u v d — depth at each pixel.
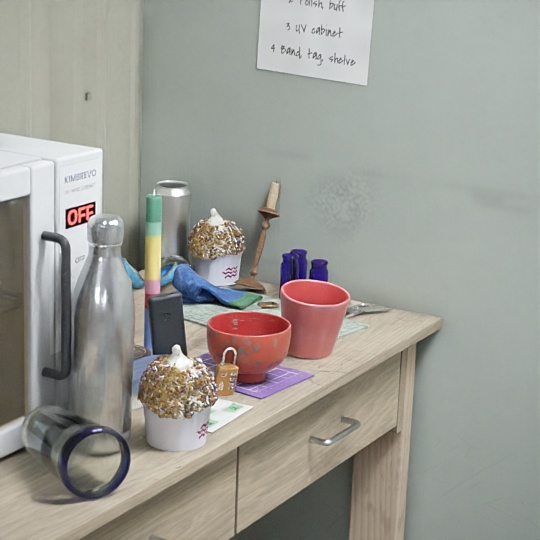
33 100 2.439
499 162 2.366
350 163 2.507
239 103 2.597
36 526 1.648
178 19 2.626
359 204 2.515
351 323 2.409
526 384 2.424
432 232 2.455
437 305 2.479
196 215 2.696
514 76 2.322
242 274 2.671
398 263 2.500
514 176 2.358
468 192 2.405
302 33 2.500
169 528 1.883
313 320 2.203
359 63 2.457
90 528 1.675
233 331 2.178
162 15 2.641
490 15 2.321
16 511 1.684
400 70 2.422
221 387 2.064
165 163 2.707
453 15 2.354
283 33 2.519
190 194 2.637
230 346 2.072
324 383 2.139
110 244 1.796
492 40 2.328
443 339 2.486
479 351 2.456
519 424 2.446
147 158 2.726
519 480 2.468
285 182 2.582
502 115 2.346
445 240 2.445
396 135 2.451
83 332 1.806
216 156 2.646
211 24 2.592
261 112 2.577
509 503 2.487
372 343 2.327
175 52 2.644
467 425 2.497
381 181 2.484
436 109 2.404
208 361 2.205
